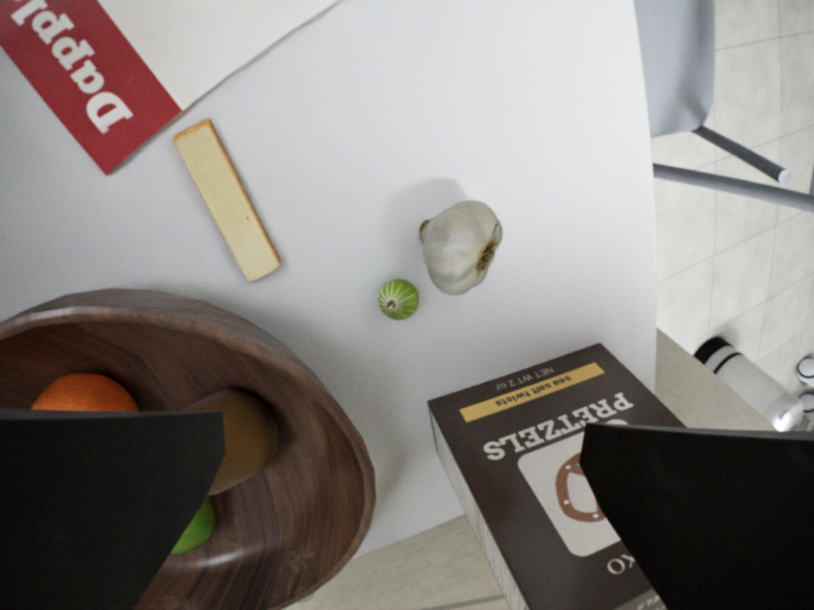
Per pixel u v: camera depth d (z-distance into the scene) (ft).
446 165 0.827
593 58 0.799
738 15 3.347
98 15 0.555
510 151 0.845
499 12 0.723
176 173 0.709
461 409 1.018
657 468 0.248
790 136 4.108
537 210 0.916
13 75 0.559
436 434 1.060
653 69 1.889
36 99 0.588
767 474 0.174
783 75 3.747
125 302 0.581
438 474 1.186
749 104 3.796
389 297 0.850
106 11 0.556
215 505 0.990
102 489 0.192
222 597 0.945
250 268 0.784
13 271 0.690
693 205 4.143
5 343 0.635
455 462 0.918
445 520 1.287
